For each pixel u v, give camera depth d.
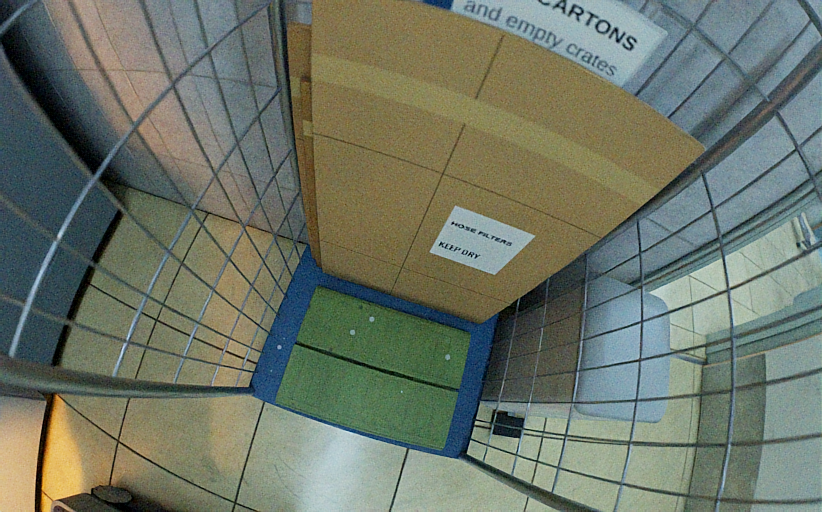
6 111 0.310
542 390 0.568
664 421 0.952
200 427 0.739
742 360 0.853
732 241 0.224
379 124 0.371
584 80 0.247
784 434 0.512
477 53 0.261
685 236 0.476
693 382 1.042
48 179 0.521
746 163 0.289
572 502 0.310
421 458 0.814
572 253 0.477
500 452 0.848
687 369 1.058
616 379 0.465
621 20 0.192
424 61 0.283
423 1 0.242
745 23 0.147
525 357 0.684
